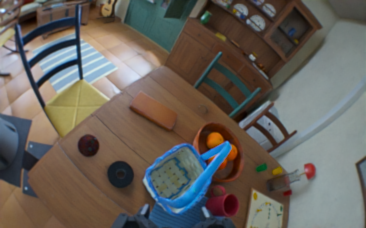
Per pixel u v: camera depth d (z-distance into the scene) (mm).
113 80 1477
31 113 752
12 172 201
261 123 1391
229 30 1722
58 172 253
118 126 439
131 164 387
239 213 431
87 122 388
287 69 1600
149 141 465
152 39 2437
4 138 193
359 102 346
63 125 573
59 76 1112
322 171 501
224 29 1747
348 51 510
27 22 1107
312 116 868
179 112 614
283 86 1660
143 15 2193
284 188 654
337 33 694
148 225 106
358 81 375
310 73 1139
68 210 210
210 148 532
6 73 610
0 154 157
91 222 226
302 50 1312
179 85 731
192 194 193
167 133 520
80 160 312
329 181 399
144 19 2239
